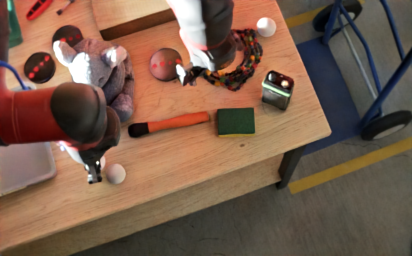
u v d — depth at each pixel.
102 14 1.295
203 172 1.256
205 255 2.049
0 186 1.268
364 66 2.205
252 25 1.341
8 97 0.894
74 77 1.194
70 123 0.890
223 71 1.307
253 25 1.341
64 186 1.264
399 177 2.084
